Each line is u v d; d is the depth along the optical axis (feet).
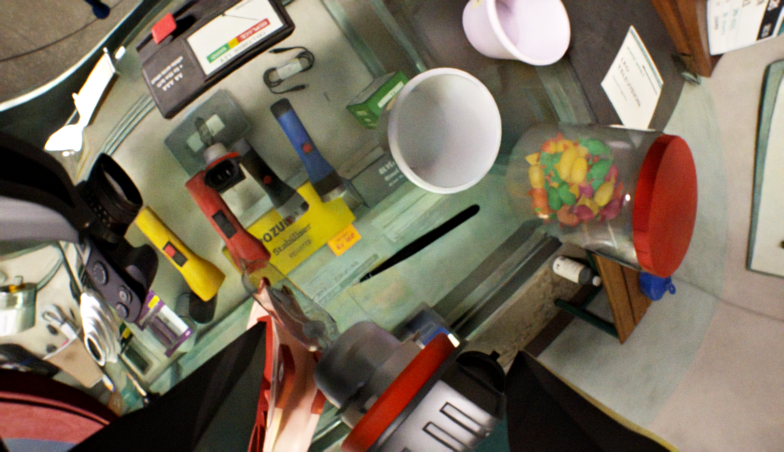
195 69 0.766
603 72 1.310
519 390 0.258
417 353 0.222
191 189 1.546
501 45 0.954
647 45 1.423
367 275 1.097
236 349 0.212
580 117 1.338
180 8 0.739
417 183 0.891
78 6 2.366
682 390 2.788
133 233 2.239
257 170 1.670
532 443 0.222
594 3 1.248
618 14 1.314
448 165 1.047
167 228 1.555
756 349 2.492
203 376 0.178
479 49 1.079
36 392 0.685
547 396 0.222
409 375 0.191
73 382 1.977
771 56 1.597
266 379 0.800
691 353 3.201
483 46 1.040
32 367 1.801
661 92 1.500
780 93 1.636
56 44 2.361
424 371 0.195
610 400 3.917
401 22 2.004
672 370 3.384
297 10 2.369
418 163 1.093
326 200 1.794
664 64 1.507
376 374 0.205
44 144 0.642
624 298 4.128
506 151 2.086
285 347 0.654
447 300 1.358
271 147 2.506
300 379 0.684
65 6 2.335
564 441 0.192
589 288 5.701
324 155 2.644
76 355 0.676
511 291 1.361
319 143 2.616
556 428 0.204
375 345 0.221
